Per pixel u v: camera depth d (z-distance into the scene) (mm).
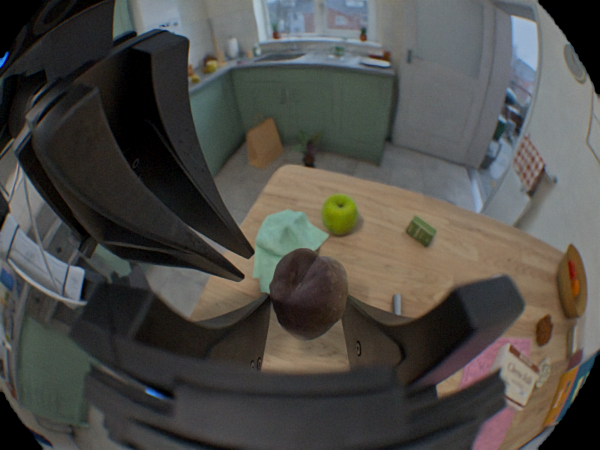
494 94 1125
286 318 122
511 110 2318
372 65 1305
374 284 393
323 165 1995
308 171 593
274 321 372
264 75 1605
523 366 168
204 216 109
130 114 65
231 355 68
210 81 1454
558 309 210
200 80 1433
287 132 2032
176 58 54
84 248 81
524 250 362
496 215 1004
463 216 457
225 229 112
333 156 2065
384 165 1940
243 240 119
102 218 73
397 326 55
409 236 445
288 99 1692
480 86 1147
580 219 221
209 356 52
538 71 295
